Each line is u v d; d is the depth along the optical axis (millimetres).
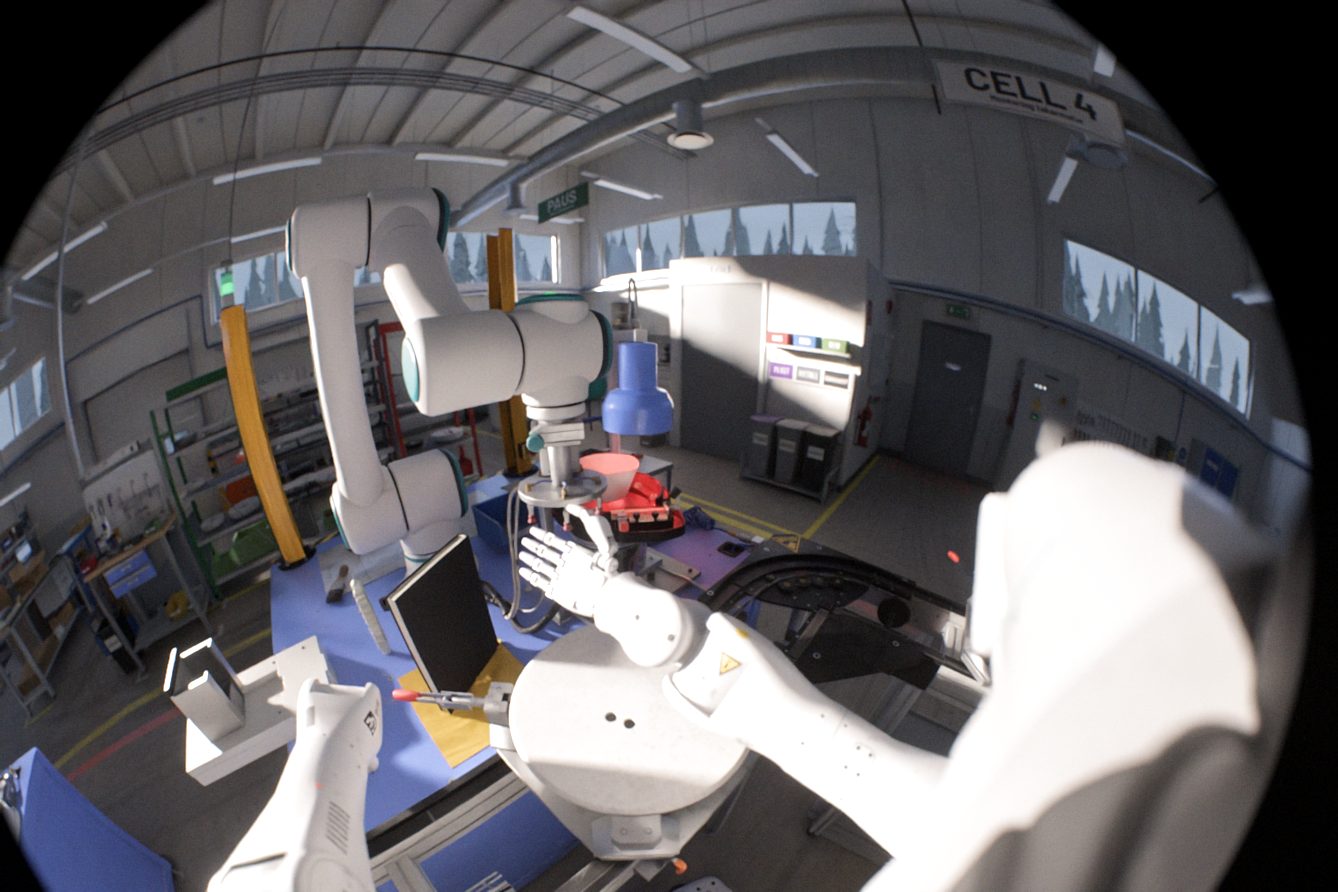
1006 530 115
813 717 288
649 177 5388
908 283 3679
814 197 3915
